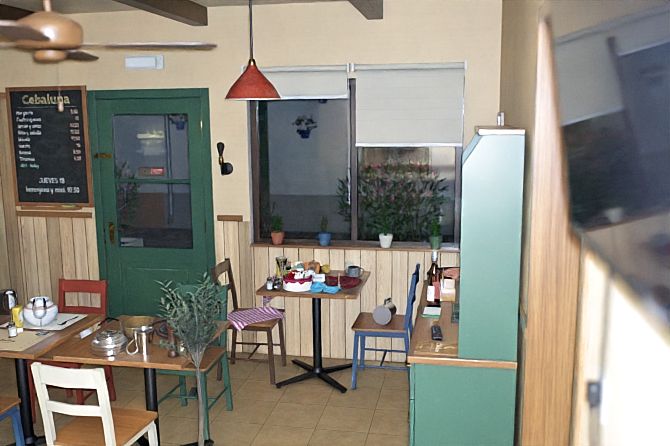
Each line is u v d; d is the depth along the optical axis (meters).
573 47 0.853
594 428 1.259
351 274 4.845
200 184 5.228
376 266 5.065
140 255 5.430
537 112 2.277
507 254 2.634
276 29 4.915
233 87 3.213
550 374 2.416
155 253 5.401
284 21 4.894
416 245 5.050
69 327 3.749
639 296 0.658
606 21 0.654
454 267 4.873
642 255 0.624
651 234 0.583
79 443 2.982
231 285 5.012
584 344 1.352
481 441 2.781
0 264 5.700
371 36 4.792
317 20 4.847
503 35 4.359
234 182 5.172
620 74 0.624
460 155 4.878
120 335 3.353
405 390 4.628
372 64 4.775
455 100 4.738
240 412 4.307
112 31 5.161
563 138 1.037
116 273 5.498
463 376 2.750
